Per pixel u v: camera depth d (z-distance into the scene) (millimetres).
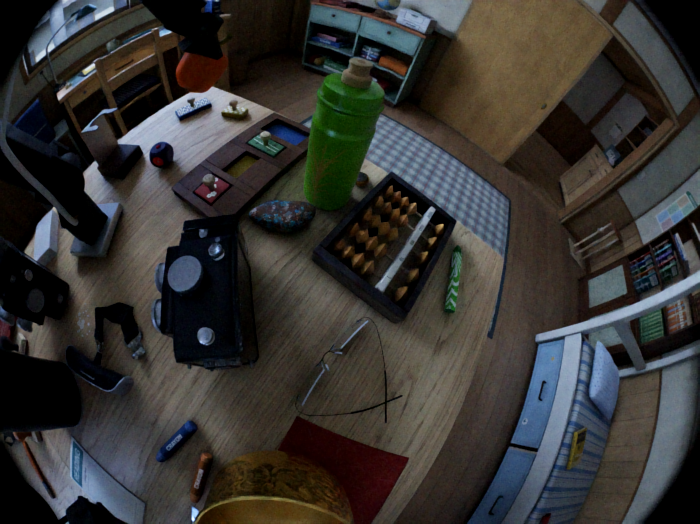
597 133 2449
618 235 1255
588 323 871
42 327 132
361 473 204
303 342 257
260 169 322
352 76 172
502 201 1732
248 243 288
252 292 265
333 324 274
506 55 1167
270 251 292
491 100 1582
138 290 223
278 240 300
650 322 686
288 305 270
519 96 1388
